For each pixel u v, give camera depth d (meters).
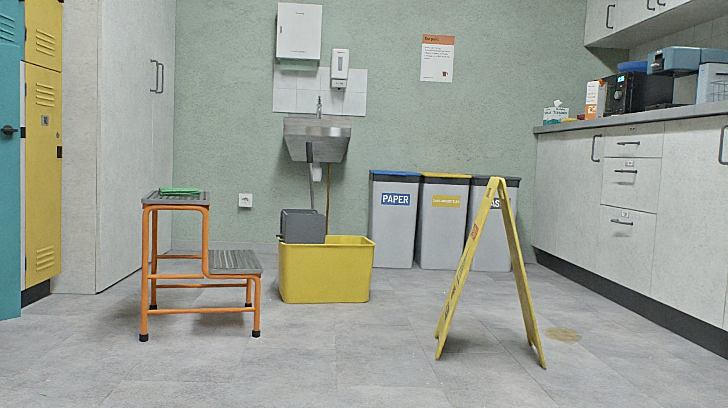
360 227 3.770
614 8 3.348
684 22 3.024
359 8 3.652
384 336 2.123
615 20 3.331
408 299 2.700
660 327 2.413
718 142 2.028
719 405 1.627
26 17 2.104
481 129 3.758
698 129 2.141
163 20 3.307
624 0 3.236
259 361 1.810
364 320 2.319
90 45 2.433
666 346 2.155
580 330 2.316
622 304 2.745
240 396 1.544
